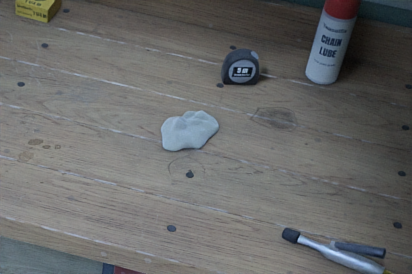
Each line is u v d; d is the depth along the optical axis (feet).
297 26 5.675
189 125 5.053
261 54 5.714
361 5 5.578
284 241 4.549
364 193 4.854
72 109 5.170
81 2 5.981
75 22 5.807
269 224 4.628
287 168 4.950
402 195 4.866
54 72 5.408
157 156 4.937
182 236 4.518
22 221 4.508
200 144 4.991
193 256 4.427
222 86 5.433
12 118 5.071
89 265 7.424
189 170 4.875
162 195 4.721
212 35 5.824
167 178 4.816
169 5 5.826
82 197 4.661
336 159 5.038
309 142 5.126
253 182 4.847
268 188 4.822
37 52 5.540
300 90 5.473
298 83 5.523
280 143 5.099
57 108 5.166
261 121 5.228
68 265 7.406
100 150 4.935
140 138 5.034
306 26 5.656
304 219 4.674
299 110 5.331
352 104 5.414
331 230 4.632
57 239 4.529
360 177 4.945
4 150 4.873
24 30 5.697
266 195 4.782
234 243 4.512
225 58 5.394
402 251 4.564
